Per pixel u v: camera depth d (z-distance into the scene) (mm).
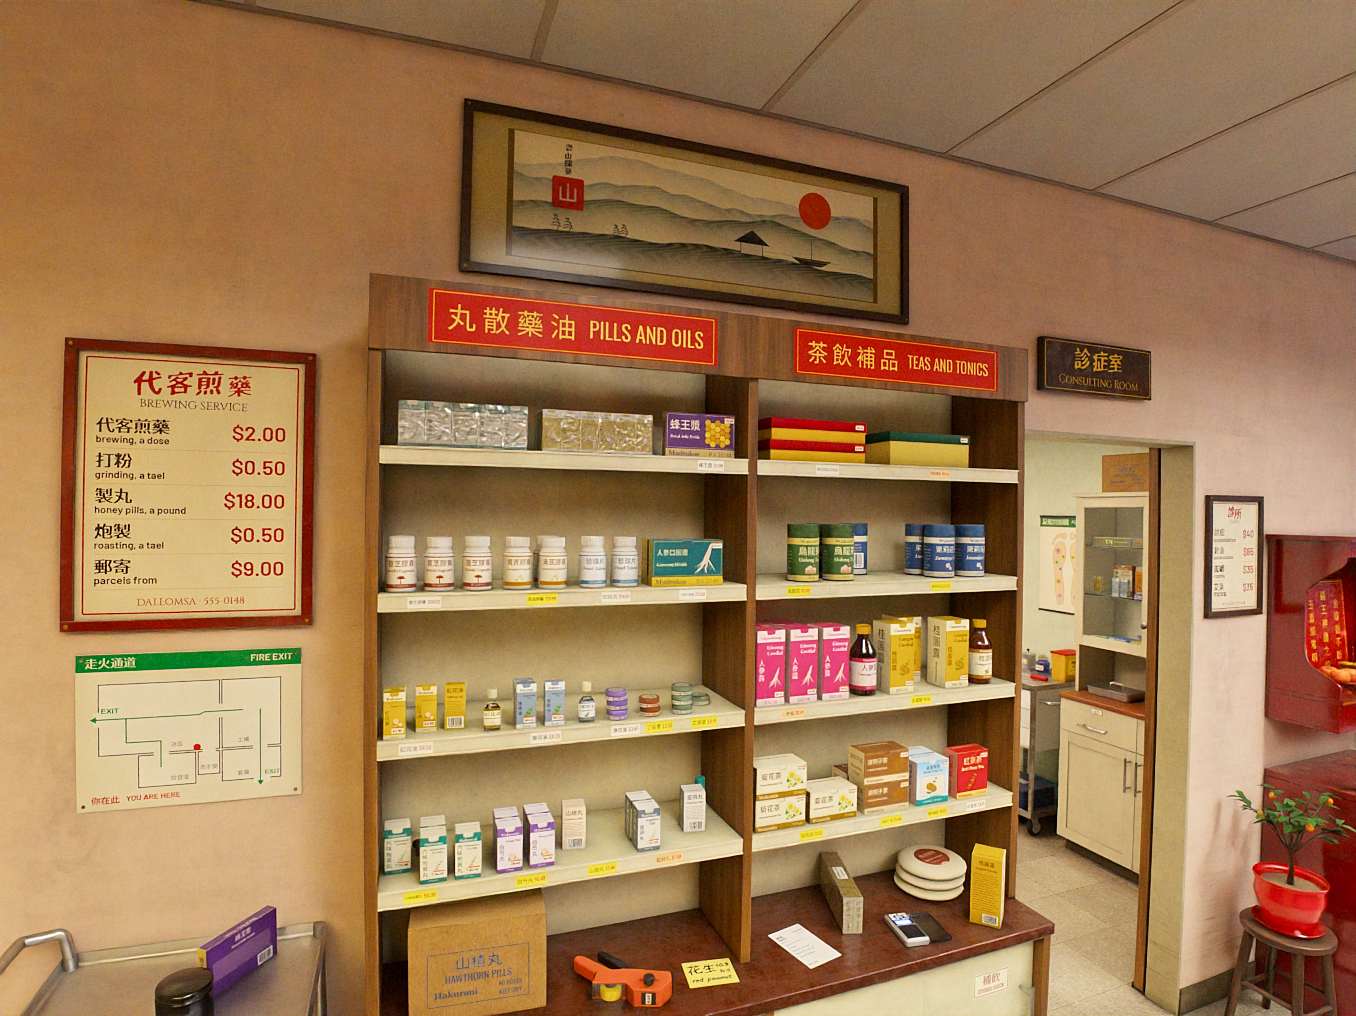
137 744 1419
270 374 1504
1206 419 2524
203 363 1460
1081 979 2714
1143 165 2123
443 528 1617
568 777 1714
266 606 1501
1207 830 2535
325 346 1546
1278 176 2149
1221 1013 2491
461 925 1397
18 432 1353
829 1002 1544
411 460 1357
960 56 1635
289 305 1521
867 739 2004
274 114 1509
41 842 1362
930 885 1850
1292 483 2704
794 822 1653
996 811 1912
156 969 1360
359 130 1568
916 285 2082
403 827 1417
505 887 1416
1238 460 2587
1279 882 2379
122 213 1413
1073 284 2298
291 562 1518
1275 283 2673
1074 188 2288
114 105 1406
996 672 1925
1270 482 2655
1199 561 2510
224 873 1475
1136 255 2402
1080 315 2308
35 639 1363
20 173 1351
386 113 1587
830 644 1685
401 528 1586
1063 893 3359
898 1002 1607
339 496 1556
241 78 1486
